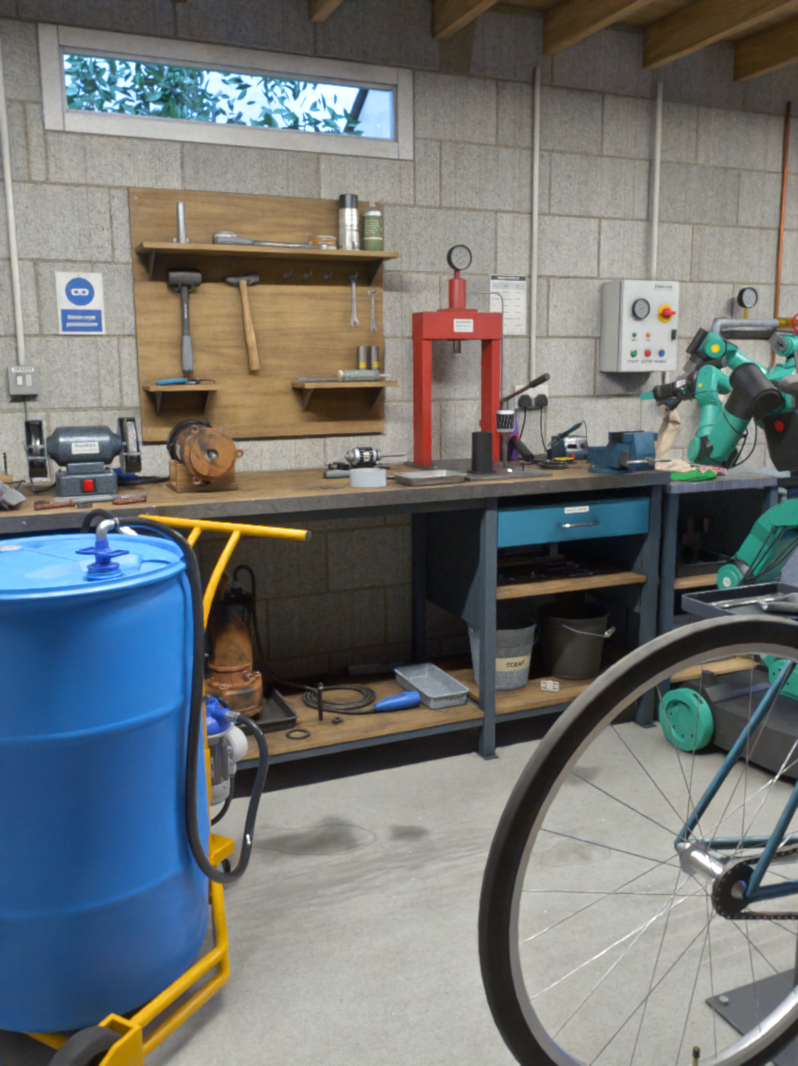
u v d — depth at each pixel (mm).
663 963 1971
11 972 1613
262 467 3158
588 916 2139
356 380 3223
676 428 3287
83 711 1560
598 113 3459
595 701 1075
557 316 3524
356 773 2890
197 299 2966
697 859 1222
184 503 2469
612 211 3549
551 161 3416
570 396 3607
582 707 1074
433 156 3227
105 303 2877
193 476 2617
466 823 2573
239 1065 1695
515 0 3204
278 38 2959
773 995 1855
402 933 2082
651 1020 1802
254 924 2119
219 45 2896
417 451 3195
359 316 3191
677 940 2049
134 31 2792
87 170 2798
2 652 1518
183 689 1723
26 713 1532
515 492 2850
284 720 2814
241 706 2832
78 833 1585
